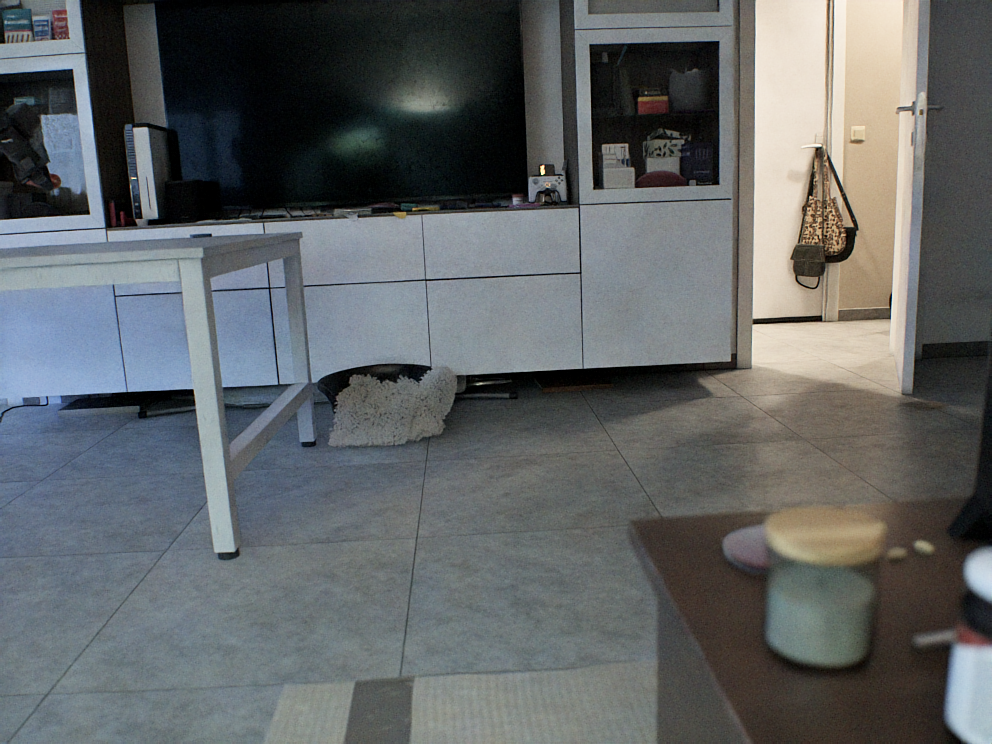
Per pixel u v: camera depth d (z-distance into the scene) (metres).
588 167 3.099
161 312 3.134
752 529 0.798
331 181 3.327
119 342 3.149
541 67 3.415
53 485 2.469
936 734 0.494
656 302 3.218
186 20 3.170
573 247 3.159
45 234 3.051
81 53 2.938
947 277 3.684
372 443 2.749
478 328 3.206
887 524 0.816
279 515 2.156
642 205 3.138
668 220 3.154
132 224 3.166
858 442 2.555
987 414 0.754
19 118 1.928
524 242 3.146
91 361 3.159
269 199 3.329
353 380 3.072
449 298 3.177
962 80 3.504
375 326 3.185
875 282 4.899
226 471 1.849
